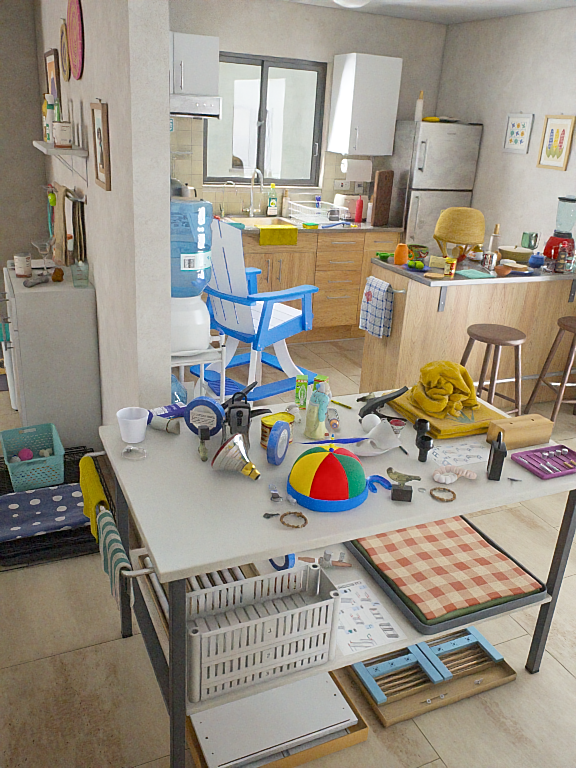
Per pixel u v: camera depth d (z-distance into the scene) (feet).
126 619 7.201
